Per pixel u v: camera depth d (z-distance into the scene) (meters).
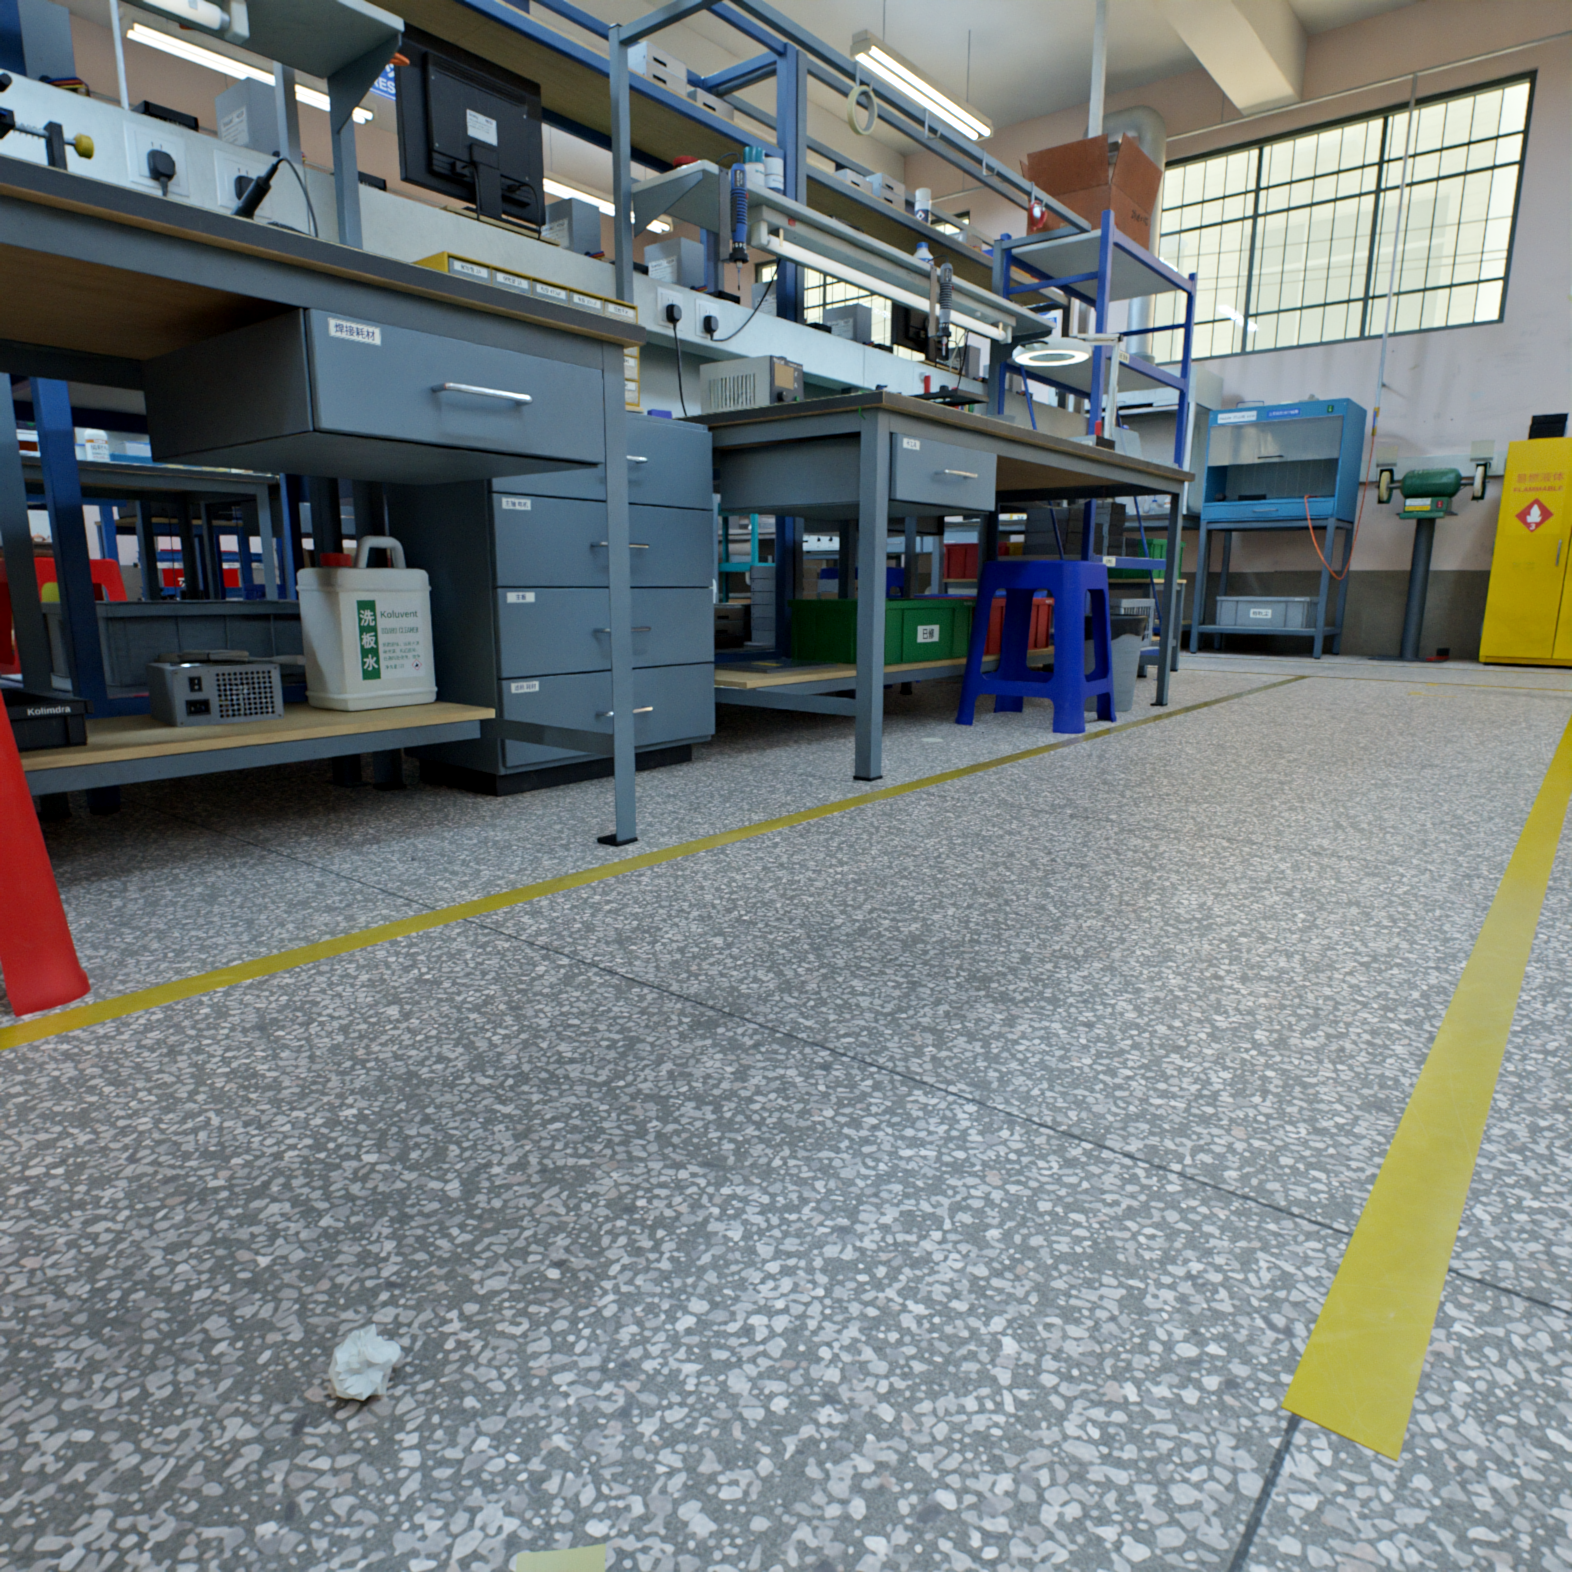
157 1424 0.485
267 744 1.456
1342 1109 0.783
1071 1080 0.826
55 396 1.613
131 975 1.035
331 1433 0.480
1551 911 1.264
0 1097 0.790
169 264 0.990
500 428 1.284
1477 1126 0.757
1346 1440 0.479
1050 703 3.451
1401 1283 0.586
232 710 1.618
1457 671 4.852
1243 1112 0.778
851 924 1.202
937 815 1.771
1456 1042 0.897
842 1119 0.764
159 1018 0.934
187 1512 0.439
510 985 1.014
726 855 1.503
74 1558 0.418
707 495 2.144
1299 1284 0.586
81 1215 0.644
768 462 2.167
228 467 1.455
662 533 2.059
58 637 2.041
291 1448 0.472
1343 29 5.560
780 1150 0.722
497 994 0.992
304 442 1.187
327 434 1.133
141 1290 0.576
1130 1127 0.755
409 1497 0.447
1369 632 5.918
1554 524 4.917
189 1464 0.463
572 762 1.975
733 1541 0.427
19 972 0.937
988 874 1.412
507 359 1.279
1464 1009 0.967
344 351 1.120
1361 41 5.518
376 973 1.044
